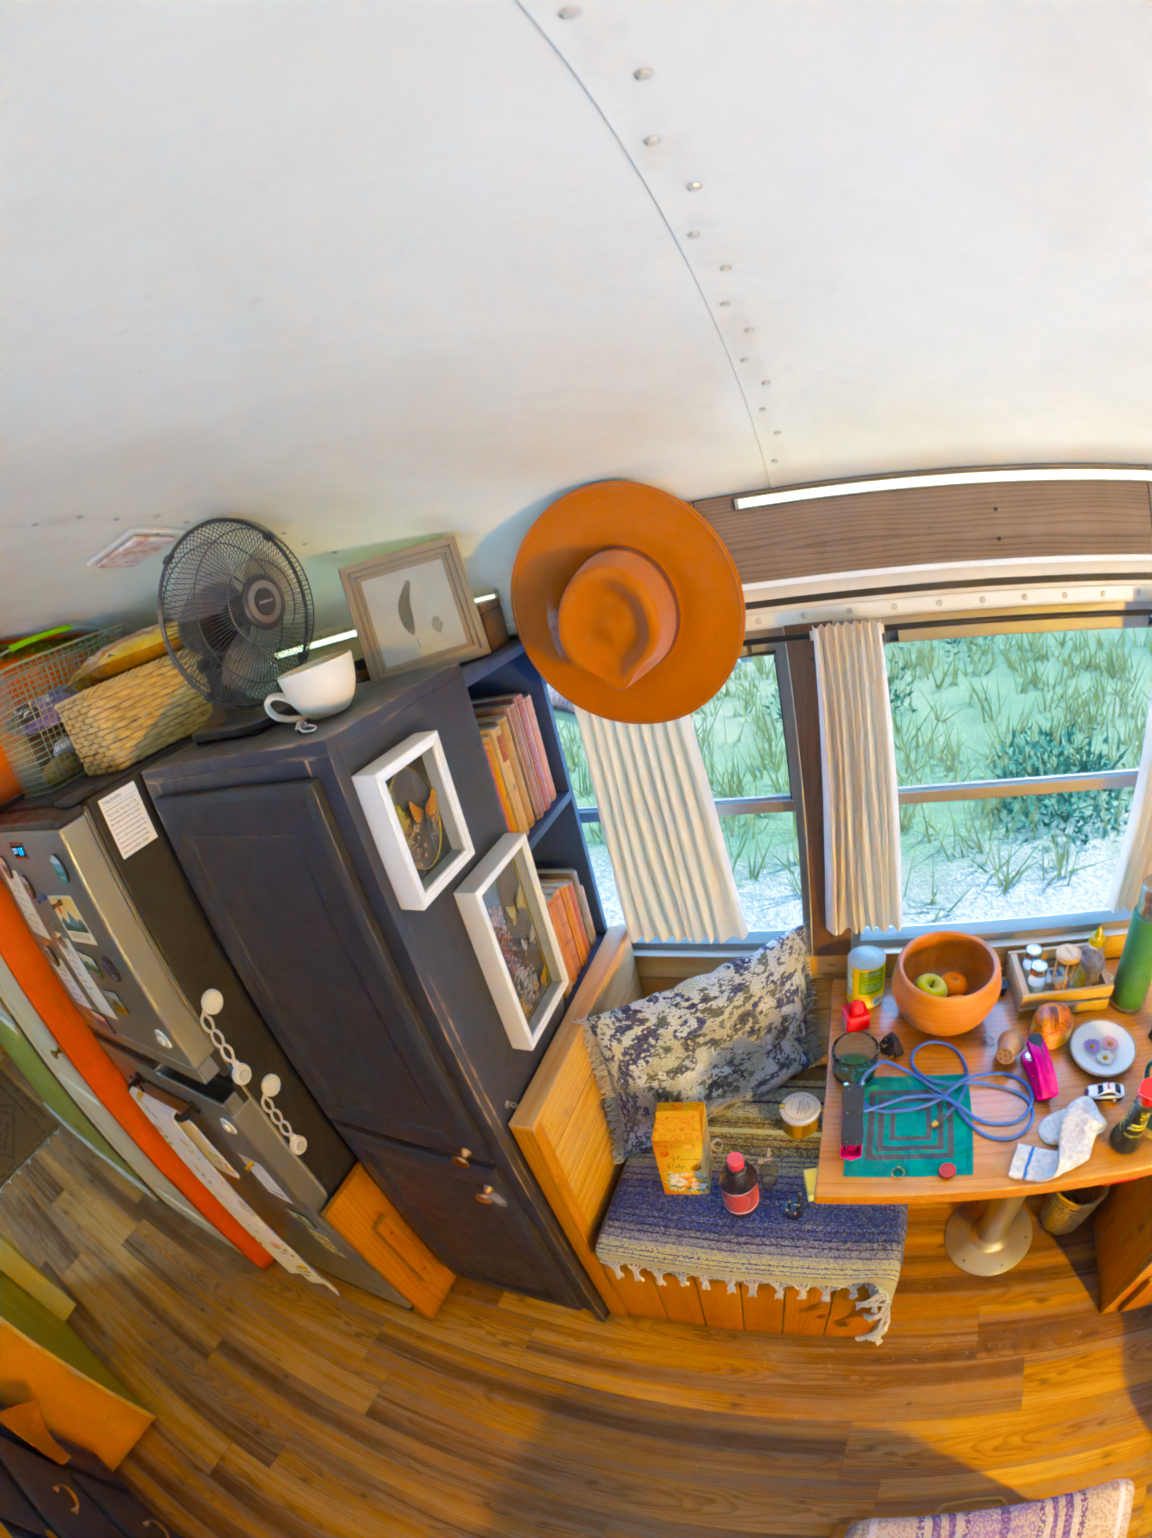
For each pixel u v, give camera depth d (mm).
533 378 599
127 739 881
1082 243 264
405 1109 925
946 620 844
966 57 115
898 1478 609
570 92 189
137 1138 1202
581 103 199
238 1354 1143
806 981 1237
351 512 920
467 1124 871
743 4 116
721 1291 1015
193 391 433
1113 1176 587
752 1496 685
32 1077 1863
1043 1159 669
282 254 286
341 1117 1022
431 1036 816
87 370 318
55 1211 1595
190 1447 808
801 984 1193
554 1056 1031
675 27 138
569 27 136
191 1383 1019
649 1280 1077
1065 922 1013
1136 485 623
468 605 1013
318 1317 1287
